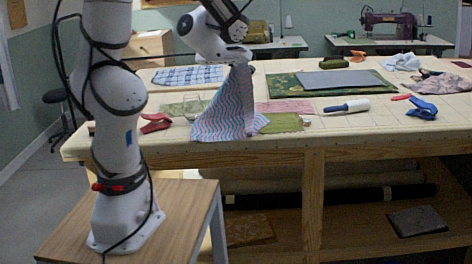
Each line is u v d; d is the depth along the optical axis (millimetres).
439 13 3785
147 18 3950
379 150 1500
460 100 1622
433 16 3805
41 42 3796
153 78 2277
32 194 2863
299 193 1980
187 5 3886
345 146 1410
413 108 1565
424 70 1941
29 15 3529
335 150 1507
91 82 764
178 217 963
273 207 1981
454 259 1892
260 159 1534
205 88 1973
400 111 1543
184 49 4081
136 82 766
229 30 1101
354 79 1884
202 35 1154
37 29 3702
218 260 1207
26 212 2626
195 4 3879
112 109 744
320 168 1519
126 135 835
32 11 3582
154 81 2157
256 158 1533
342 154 1513
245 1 3852
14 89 2697
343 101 1691
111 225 844
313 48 4028
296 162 1534
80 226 944
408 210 1824
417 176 2011
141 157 939
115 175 868
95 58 814
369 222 1829
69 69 4201
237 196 2000
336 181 2039
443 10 3768
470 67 2197
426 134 1374
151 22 3967
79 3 3886
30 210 2649
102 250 842
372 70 2064
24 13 3392
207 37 1174
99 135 818
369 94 1757
